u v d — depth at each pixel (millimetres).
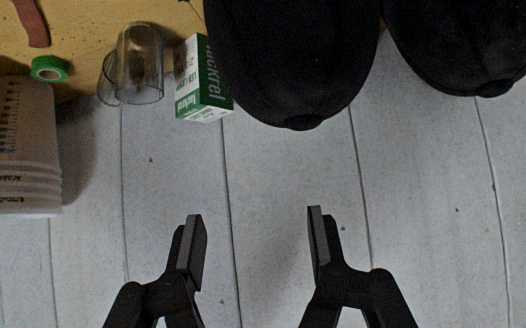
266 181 490
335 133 477
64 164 594
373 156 458
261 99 322
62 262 559
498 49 248
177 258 153
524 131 405
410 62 355
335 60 276
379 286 123
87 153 583
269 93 310
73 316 535
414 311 406
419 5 284
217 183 508
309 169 478
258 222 483
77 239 558
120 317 123
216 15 313
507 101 419
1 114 442
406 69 466
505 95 421
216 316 472
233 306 469
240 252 482
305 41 267
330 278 129
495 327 371
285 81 292
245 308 465
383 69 475
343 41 269
